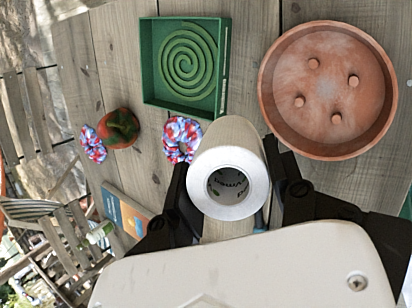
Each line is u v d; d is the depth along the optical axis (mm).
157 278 75
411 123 228
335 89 261
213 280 67
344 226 63
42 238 3747
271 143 127
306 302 52
